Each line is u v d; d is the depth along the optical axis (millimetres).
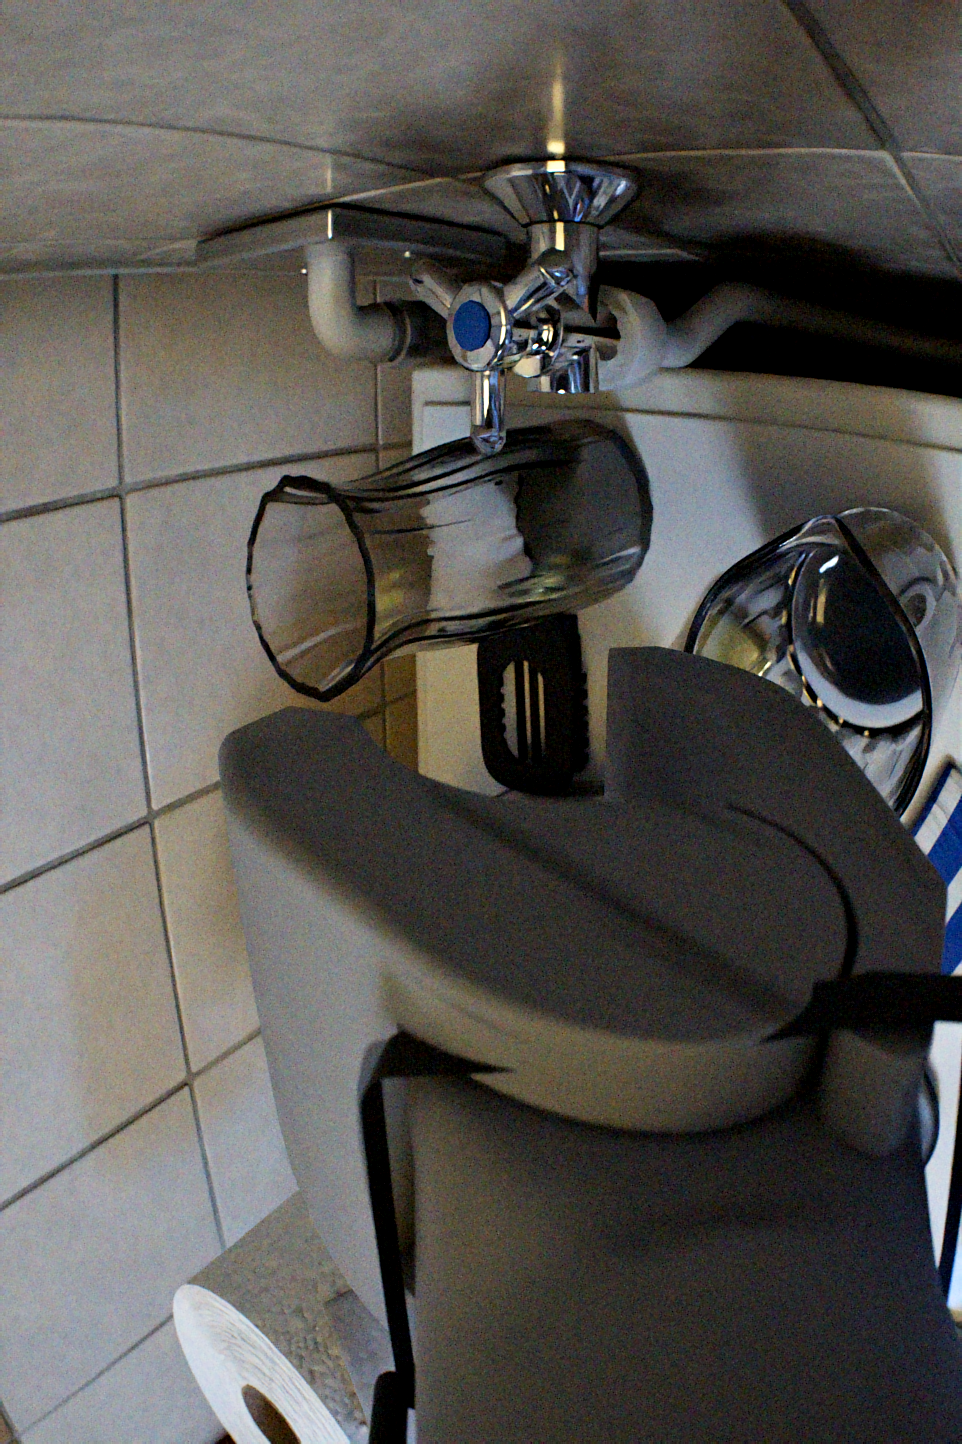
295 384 517
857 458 372
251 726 167
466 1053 95
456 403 502
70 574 415
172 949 508
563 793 489
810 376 1147
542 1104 91
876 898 99
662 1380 63
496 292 241
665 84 170
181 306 439
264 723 167
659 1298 70
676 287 619
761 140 205
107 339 405
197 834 512
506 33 145
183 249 387
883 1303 67
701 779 154
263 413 501
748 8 122
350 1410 308
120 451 427
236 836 133
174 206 285
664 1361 65
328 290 364
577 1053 86
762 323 402
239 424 488
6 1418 421
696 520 429
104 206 265
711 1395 61
